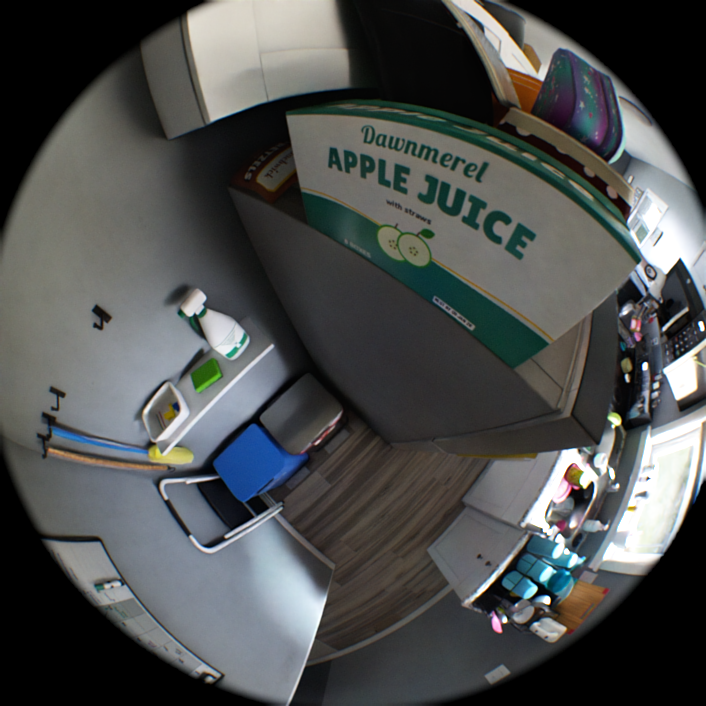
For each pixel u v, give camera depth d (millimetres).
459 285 166
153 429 509
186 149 249
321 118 121
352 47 97
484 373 212
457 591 581
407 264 194
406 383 409
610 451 658
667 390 398
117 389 412
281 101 297
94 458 340
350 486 1519
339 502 1463
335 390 1555
